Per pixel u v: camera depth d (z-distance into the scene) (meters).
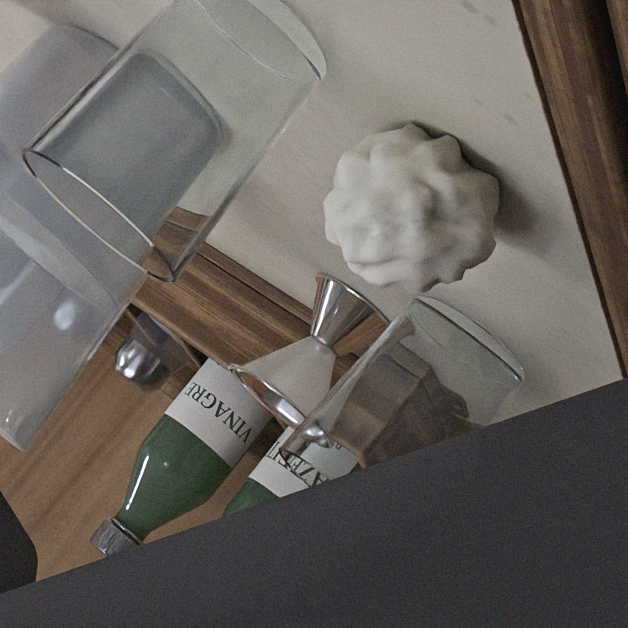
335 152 0.652
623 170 0.485
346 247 0.554
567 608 0.064
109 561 0.084
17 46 0.896
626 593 0.063
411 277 0.548
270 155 0.720
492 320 0.685
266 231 0.837
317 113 0.629
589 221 0.526
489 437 0.076
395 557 0.072
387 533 0.074
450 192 0.536
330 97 0.604
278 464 0.894
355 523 0.076
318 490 0.080
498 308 0.666
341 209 0.554
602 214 0.513
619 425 0.072
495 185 0.549
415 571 0.071
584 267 0.561
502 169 0.541
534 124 0.494
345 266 0.782
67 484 1.045
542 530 0.069
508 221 0.577
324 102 0.613
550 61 0.453
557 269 0.581
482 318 0.693
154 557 0.082
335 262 0.790
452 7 0.468
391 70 0.540
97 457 1.047
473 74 0.496
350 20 0.530
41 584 0.085
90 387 1.077
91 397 1.073
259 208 0.809
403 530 0.074
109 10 0.715
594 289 0.571
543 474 0.072
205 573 0.078
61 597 0.083
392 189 0.541
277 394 0.786
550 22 0.434
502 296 0.650
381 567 0.072
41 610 0.083
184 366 1.030
